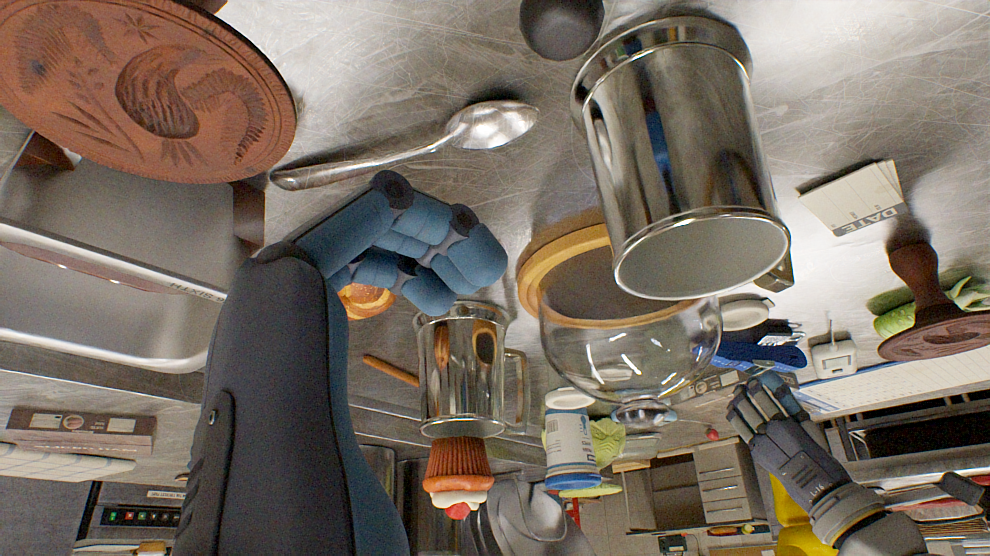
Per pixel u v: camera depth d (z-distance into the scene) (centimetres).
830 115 37.8
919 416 237.1
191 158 25.6
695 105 28.5
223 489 10.5
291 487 10.2
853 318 68.7
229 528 10.1
